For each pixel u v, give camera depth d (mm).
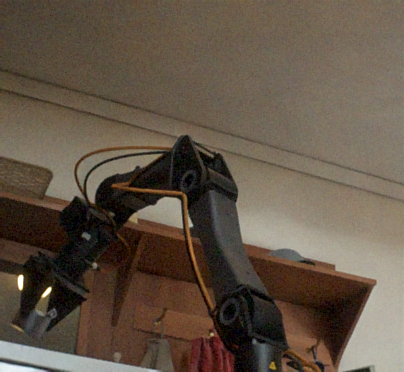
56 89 3041
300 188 3380
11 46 2856
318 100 3098
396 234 3491
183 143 1356
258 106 3136
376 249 3403
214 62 2925
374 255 3383
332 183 3469
